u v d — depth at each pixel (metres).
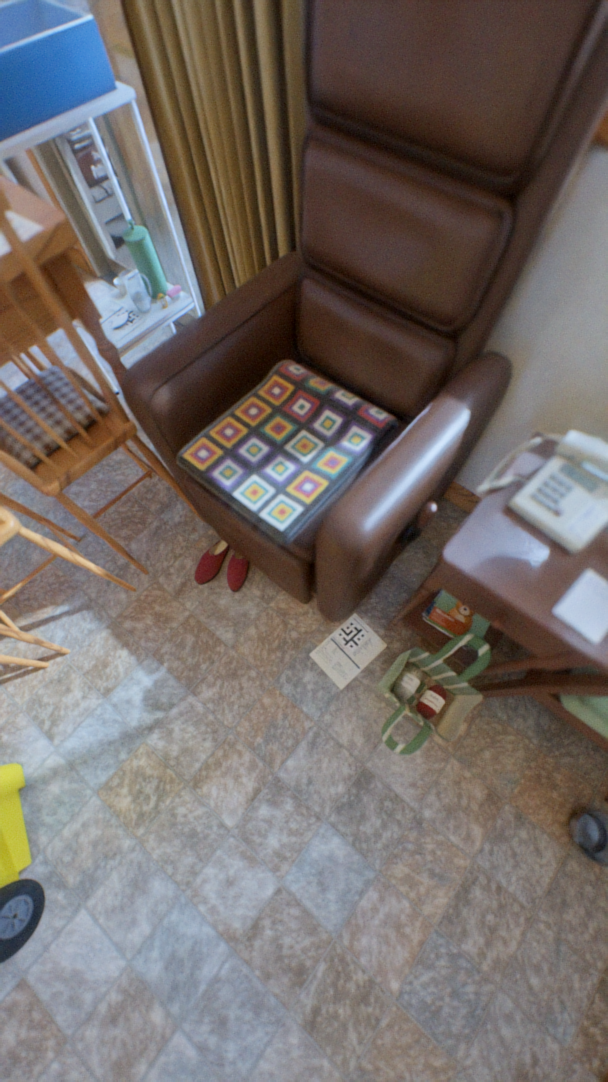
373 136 0.513
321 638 1.109
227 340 0.724
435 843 0.923
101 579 1.181
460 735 1.012
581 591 0.508
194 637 1.112
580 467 0.536
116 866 0.909
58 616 1.138
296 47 0.598
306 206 0.618
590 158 0.517
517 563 0.531
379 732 1.015
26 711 1.039
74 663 1.086
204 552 1.214
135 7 0.694
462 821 0.939
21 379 1.494
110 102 0.793
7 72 0.681
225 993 0.824
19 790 0.969
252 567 1.194
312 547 0.727
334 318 0.726
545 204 0.482
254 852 0.918
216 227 0.976
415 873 0.901
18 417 0.778
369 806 0.952
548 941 0.854
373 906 0.878
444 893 0.886
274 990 0.825
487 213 0.489
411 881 0.895
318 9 0.452
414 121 0.464
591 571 0.518
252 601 1.152
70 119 0.764
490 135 0.429
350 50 0.453
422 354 0.667
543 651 0.587
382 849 0.919
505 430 0.935
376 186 0.532
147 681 1.067
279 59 0.629
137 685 1.063
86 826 0.939
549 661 0.591
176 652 1.096
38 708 1.041
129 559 1.087
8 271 0.557
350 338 0.735
